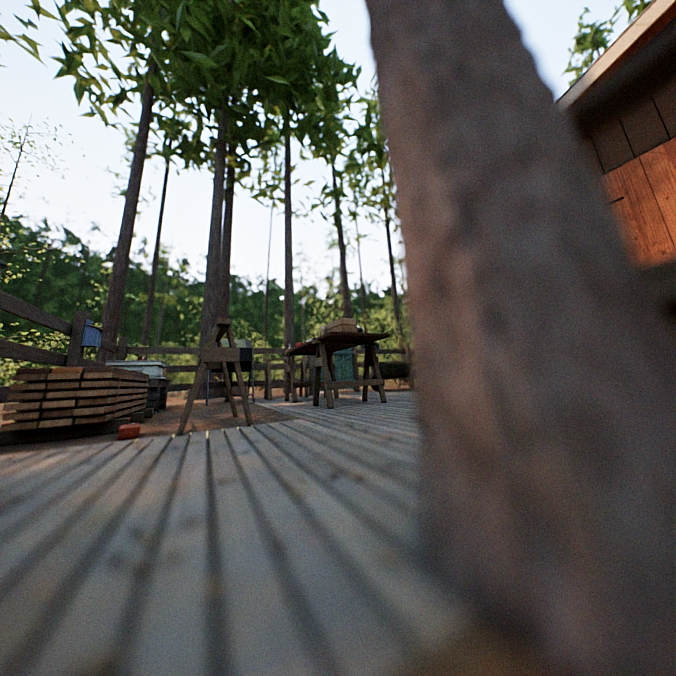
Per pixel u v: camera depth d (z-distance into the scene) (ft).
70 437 5.516
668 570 0.730
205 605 1.102
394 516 1.730
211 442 4.341
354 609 1.048
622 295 1.007
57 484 2.690
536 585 0.867
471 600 1.021
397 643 0.905
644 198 7.163
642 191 7.206
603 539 0.791
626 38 7.007
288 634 0.957
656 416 0.872
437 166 1.465
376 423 5.341
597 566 0.782
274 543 1.485
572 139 1.342
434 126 1.535
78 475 2.951
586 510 0.826
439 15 1.665
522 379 1.009
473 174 1.305
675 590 0.719
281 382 17.242
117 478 2.782
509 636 0.907
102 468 3.177
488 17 1.574
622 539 0.782
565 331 1.007
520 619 0.896
